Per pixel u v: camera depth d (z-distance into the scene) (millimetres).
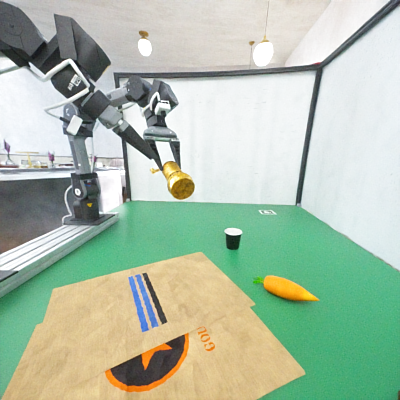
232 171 1315
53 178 1611
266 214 1124
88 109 446
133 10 3076
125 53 4316
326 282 559
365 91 792
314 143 1157
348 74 905
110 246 748
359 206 786
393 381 344
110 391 316
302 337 399
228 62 4628
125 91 680
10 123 5520
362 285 554
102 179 1828
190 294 498
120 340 387
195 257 667
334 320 441
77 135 790
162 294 498
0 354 382
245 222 997
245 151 1275
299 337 399
